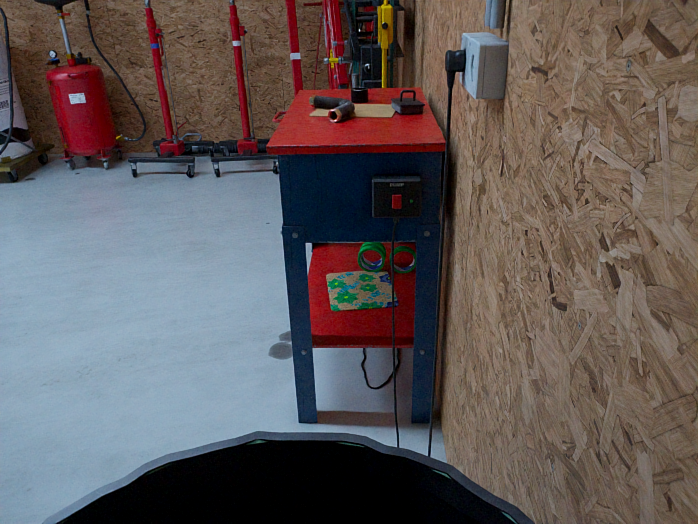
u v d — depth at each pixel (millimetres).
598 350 521
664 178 401
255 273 2657
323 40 4171
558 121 625
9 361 2092
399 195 1357
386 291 1881
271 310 2356
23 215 3424
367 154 1367
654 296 417
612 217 488
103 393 1912
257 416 1788
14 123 4012
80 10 4142
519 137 788
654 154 415
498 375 934
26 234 3159
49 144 4401
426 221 1439
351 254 2148
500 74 861
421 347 1610
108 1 4108
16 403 1880
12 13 4170
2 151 3846
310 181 1403
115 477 1585
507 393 873
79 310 2404
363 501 644
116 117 4489
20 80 4387
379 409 1800
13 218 3384
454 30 1376
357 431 1716
